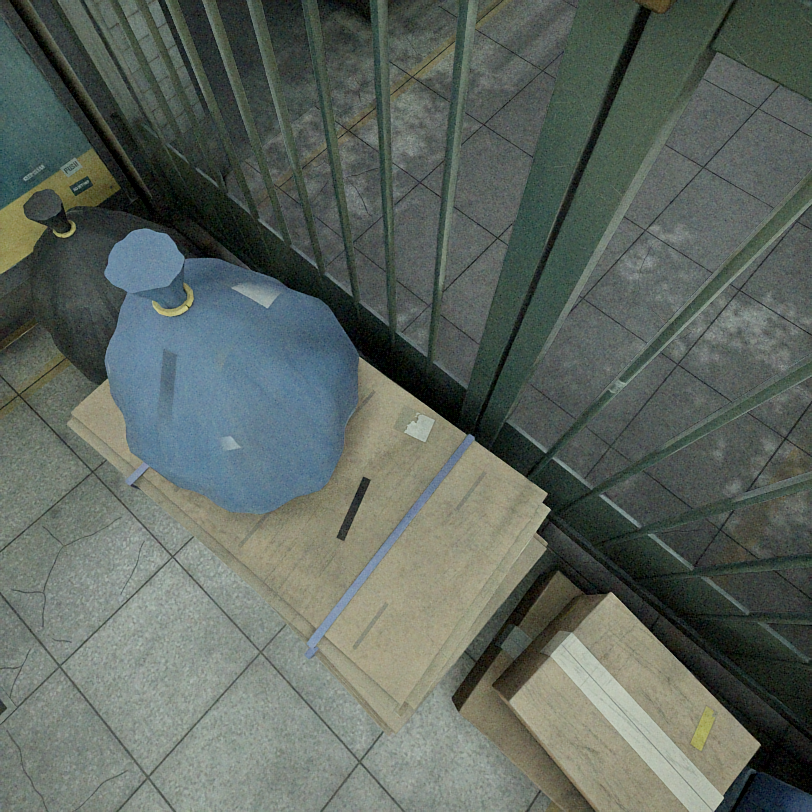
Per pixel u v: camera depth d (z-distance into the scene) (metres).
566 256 0.534
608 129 0.404
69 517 1.280
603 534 1.073
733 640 1.005
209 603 1.212
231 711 1.140
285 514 0.839
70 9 1.033
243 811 1.082
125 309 0.614
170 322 0.551
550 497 1.133
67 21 1.047
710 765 0.797
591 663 0.841
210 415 0.586
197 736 1.125
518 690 0.831
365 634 0.779
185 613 1.206
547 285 0.589
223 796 1.090
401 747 1.116
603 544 1.106
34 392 1.389
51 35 1.079
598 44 0.365
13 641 1.190
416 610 0.790
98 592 1.222
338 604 0.792
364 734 1.124
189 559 1.245
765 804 0.890
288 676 1.161
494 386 0.939
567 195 0.489
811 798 0.835
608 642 0.851
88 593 1.222
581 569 1.234
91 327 1.106
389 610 0.791
